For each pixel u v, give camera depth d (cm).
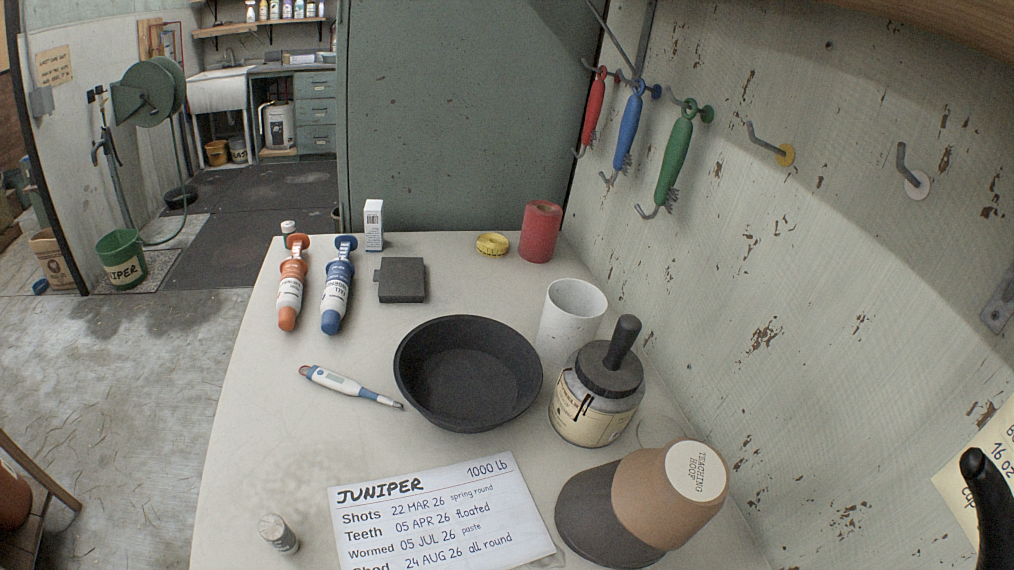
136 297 166.8
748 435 37.1
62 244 136.0
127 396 120.5
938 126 15.8
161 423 116.7
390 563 30.2
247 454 36.2
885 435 21.0
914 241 19.4
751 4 31.3
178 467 105.4
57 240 133.6
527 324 60.2
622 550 29.6
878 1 15.3
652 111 52.3
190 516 93.1
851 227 25.4
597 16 47.7
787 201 32.3
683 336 49.1
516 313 62.0
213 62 294.0
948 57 13.2
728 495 38.4
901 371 20.4
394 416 44.1
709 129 41.9
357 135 67.7
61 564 58.1
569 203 81.3
